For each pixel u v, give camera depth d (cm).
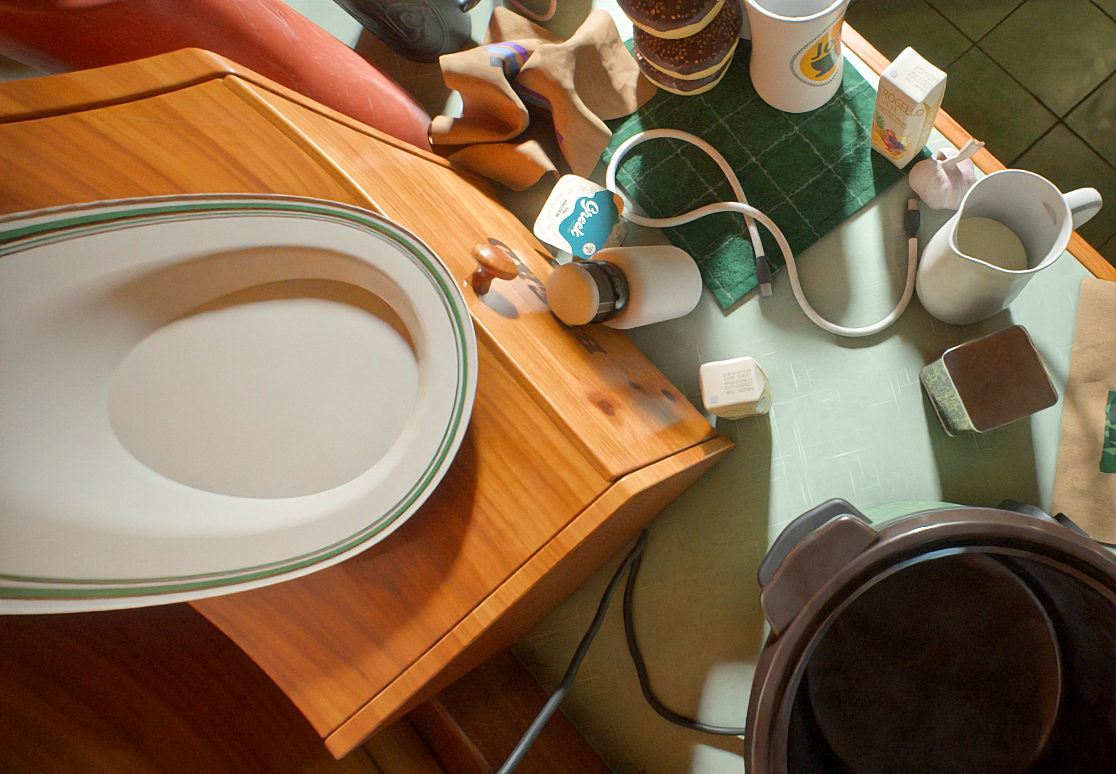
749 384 40.9
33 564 29.8
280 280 33.0
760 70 50.7
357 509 30.0
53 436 31.4
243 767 32.5
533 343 35.9
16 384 31.4
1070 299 52.0
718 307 52.2
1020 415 41.8
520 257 44.9
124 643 33.8
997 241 46.8
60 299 31.7
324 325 32.6
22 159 34.4
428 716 38.1
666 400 45.0
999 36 155.1
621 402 38.9
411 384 32.1
